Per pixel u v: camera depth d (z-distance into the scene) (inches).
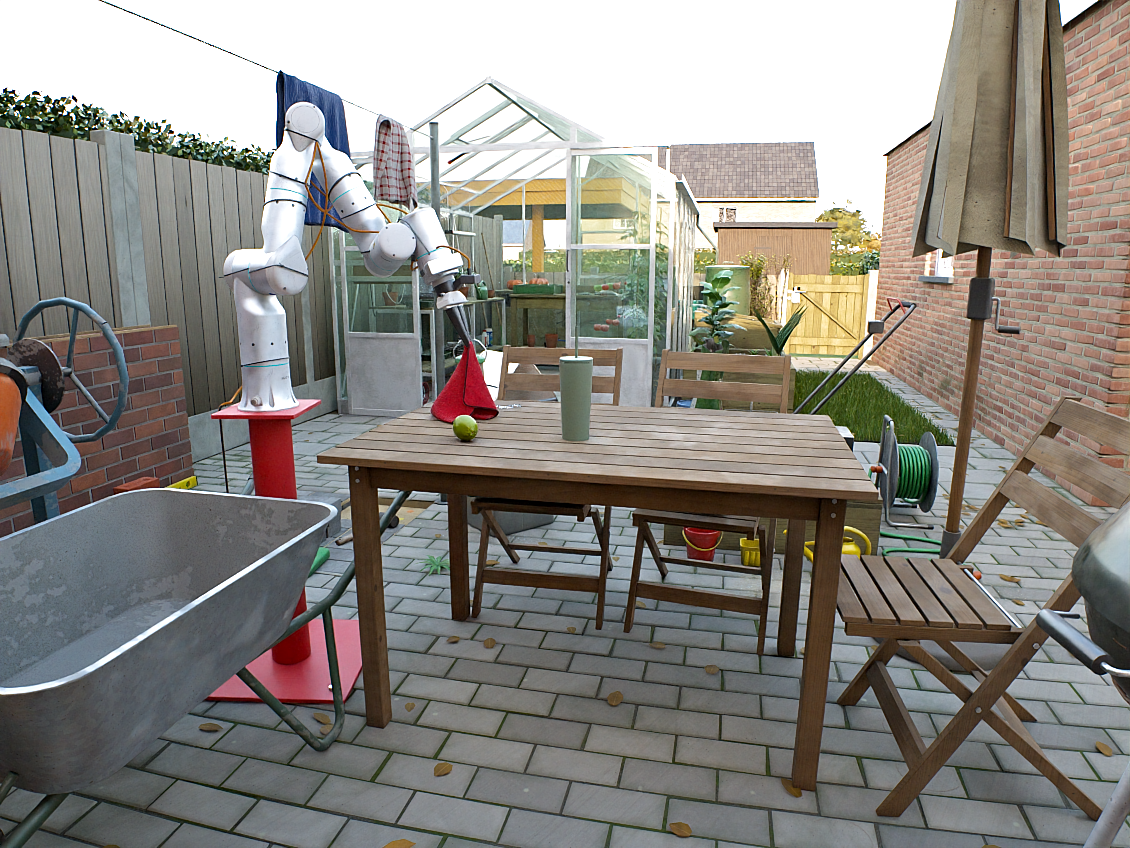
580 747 68.90
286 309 201.49
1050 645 86.31
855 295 359.32
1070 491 147.14
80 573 62.45
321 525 61.09
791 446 67.45
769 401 93.55
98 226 137.27
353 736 69.83
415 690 77.82
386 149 106.06
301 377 210.77
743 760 66.47
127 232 144.25
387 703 71.40
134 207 145.53
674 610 96.62
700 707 74.93
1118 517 34.25
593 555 104.73
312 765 65.37
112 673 40.57
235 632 53.72
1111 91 134.23
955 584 63.21
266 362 73.97
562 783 63.53
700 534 109.34
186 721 71.35
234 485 150.72
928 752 57.40
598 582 93.20
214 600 49.06
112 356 129.97
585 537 122.82
